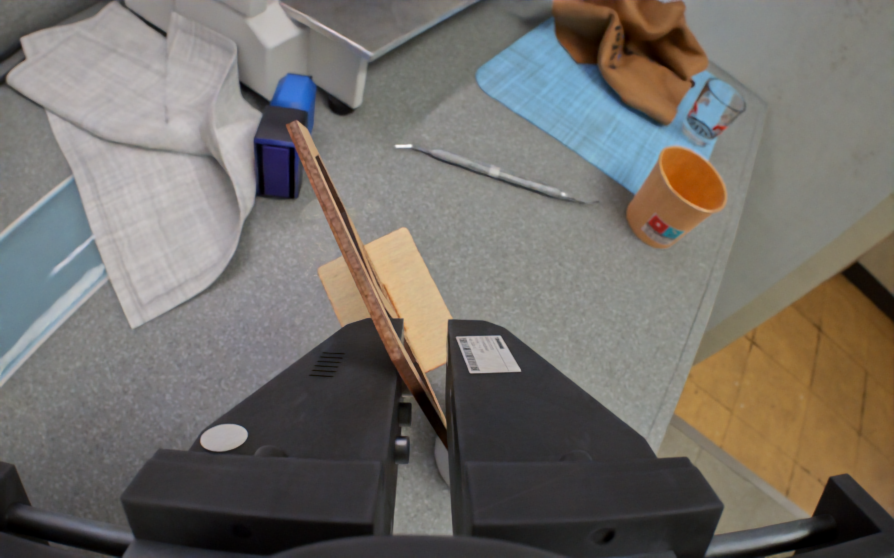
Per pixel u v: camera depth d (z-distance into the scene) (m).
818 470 1.387
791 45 0.522
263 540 0.058
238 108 0.345
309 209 0.333
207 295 0.286
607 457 0.082
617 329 0.344
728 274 0.810
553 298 0.343
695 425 1.368
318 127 0.371
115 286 0.271
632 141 0.453
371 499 0.062
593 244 0.377
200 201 0.312
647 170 0.437
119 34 0.370
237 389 0.264
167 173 0.306
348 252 0.107
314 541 0.058
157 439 0.240
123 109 0.331
